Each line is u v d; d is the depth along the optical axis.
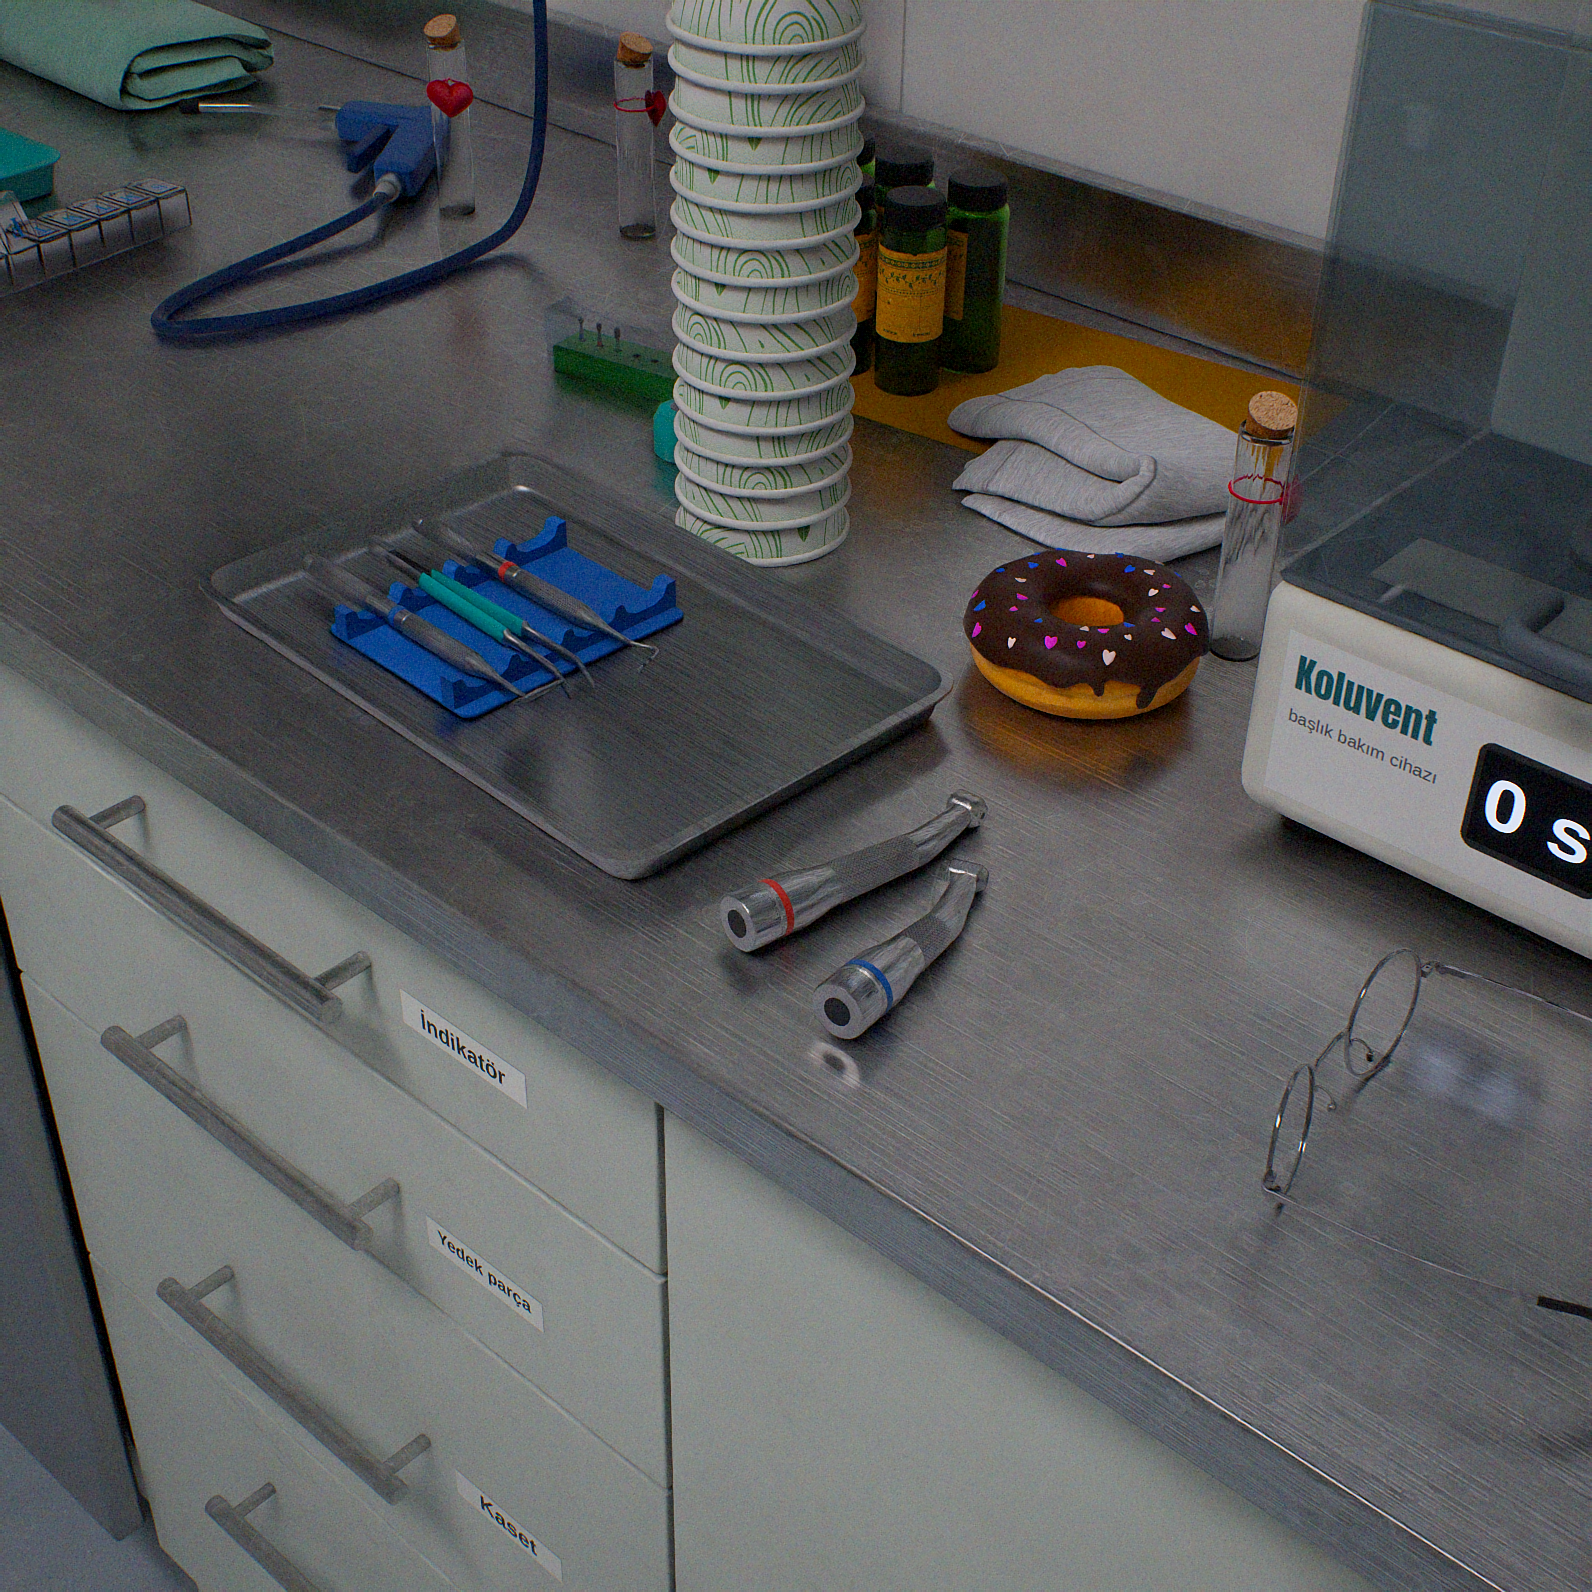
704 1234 0.802
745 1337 0.814
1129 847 0.802
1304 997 0.735
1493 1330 0.618
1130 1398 0.618
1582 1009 0.732
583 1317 0.898
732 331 0.909
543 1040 0.823
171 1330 1.267
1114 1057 0.709
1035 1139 0.677
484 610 0.909
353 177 1.364
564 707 0.871
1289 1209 0.655
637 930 0.758
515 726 0.859
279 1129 1.032
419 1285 0.998
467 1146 0.904
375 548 0.945
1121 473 0.972
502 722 0.861
